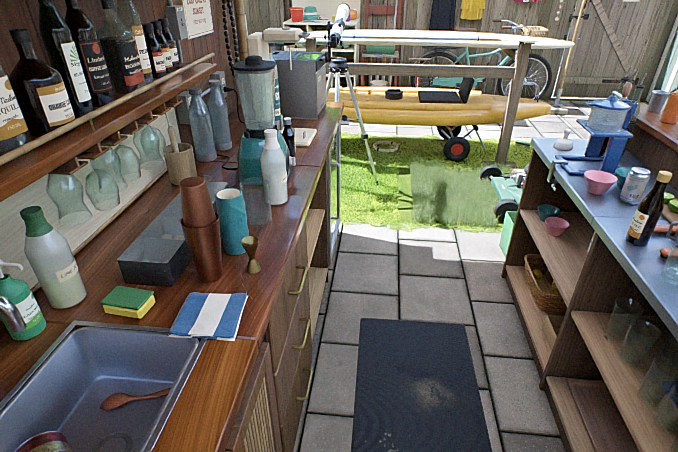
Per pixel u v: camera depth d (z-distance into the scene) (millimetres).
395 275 2623
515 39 3410
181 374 869
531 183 2263
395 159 4158
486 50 5751
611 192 1637
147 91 1294
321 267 2505
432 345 2136
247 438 957
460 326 2248
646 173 1491
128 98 1111
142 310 1000
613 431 1635
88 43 1074
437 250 2853
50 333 967
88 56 1086
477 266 2702
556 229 2072
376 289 2510
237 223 1172
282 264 1190
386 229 3076
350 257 2782
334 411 1826
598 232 1446
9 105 846
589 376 1841
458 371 2000
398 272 2677
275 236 1312
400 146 4473
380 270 2666
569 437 1623
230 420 800
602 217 1475
